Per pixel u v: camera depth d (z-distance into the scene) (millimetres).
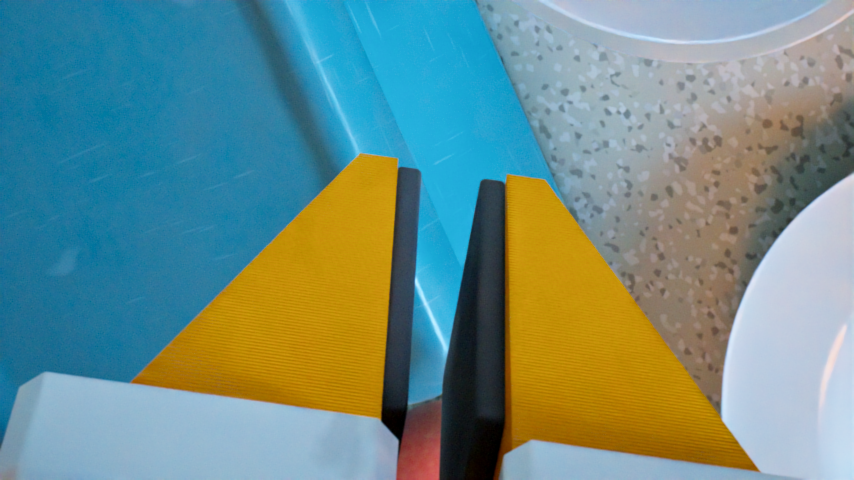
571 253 177
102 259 704
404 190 184
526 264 175
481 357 166
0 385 748
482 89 678
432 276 637
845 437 645
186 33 657
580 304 171
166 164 677
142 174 684
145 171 683
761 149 648
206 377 156
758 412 652
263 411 147
